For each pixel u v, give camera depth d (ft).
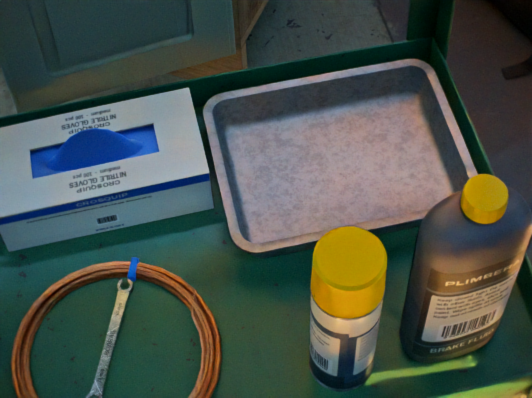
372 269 2.601
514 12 4.544
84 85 3.984
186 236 3.482
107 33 3.798
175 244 3.465
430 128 3.684
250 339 3.240
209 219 3.520
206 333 3.225
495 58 4.520
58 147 3.487
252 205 3.535
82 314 3.317
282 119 3.751
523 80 4.436
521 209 2.620
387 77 3.726
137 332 3.271
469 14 4.690
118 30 3.805
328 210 3.509
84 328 3.286
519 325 3.220
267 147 3.682
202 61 4.119
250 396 3.122
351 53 3.754
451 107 3.712
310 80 3.681
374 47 3.756
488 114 4.328
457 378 3.122
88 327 3.288
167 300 3.337
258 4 4.224
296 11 4.739
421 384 3.117
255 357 3.201
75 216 3.392
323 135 3.703
